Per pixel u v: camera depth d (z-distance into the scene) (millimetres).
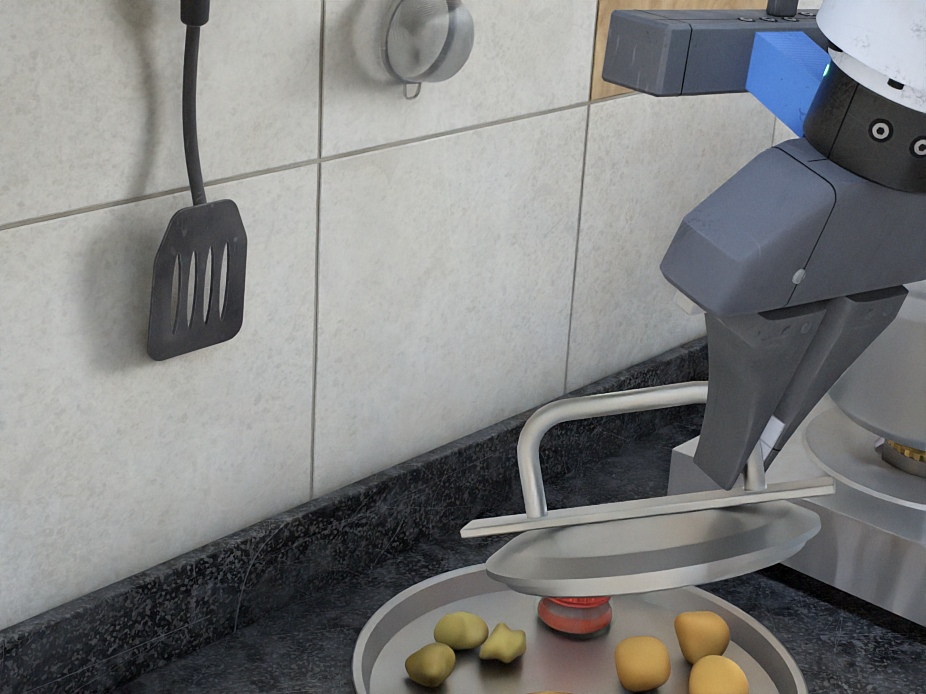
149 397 1025
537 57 1227
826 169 552
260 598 1131
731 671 1040
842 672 1117
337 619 1146
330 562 1179
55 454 981
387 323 1182
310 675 1077
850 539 1157
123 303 988
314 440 1158
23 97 892
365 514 1194
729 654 1125
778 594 1214
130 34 935
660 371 1458
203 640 1099
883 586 1148
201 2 939
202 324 1019
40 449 971
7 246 912
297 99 1050
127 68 940
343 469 1191
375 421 1203
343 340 1150
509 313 1292
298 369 1123
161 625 1064
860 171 554
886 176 552
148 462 1041
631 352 1449
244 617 1124
